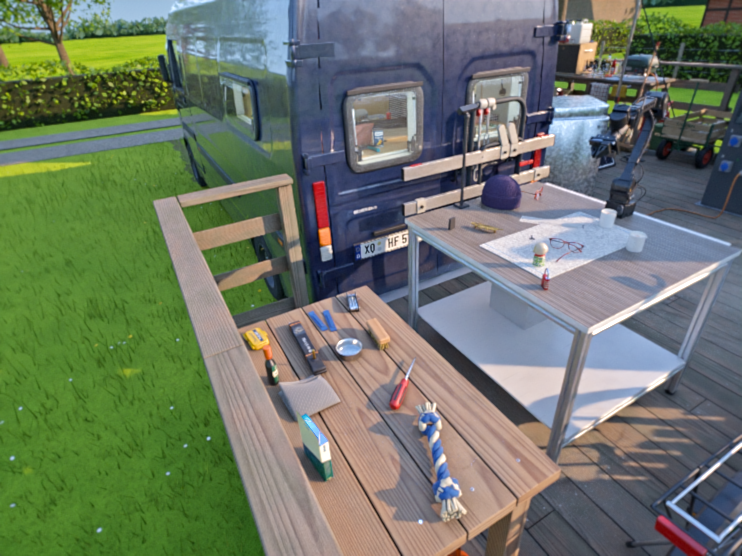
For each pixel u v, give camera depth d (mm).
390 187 2643
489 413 1078
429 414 1012
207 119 4298
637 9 4634
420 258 3029
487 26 2511
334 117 2291
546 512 1649
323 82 2181
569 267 1650
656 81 5332
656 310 2700
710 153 4888
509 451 982
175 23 4925
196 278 1332
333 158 2357
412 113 2546
